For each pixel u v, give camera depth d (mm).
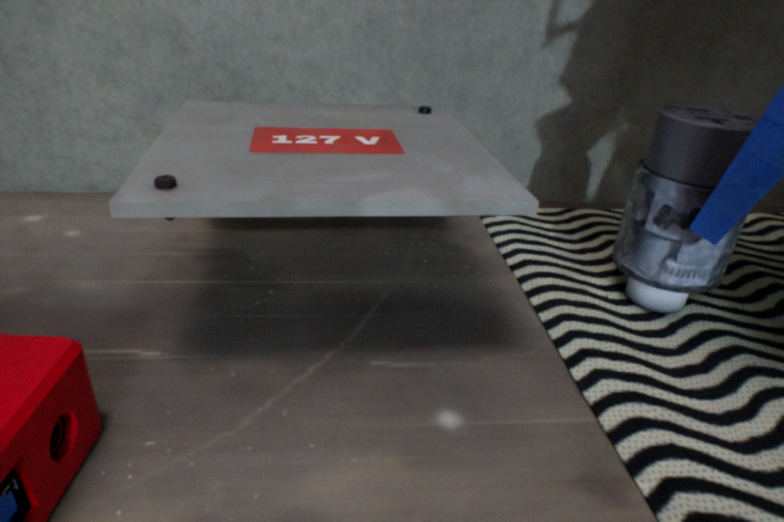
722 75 284
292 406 151
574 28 265
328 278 213
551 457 141
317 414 149
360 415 150
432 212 146
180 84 258
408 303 201
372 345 177
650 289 199
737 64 282
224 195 140
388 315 193
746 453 144
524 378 168
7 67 247
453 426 148
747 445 147
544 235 258
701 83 284
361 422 147
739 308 210
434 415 151
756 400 163
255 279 209
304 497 126
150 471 129
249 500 124
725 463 141
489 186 158
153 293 196
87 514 118
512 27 262
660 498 130
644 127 293
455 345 180
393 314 194
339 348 175
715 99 289
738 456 143
